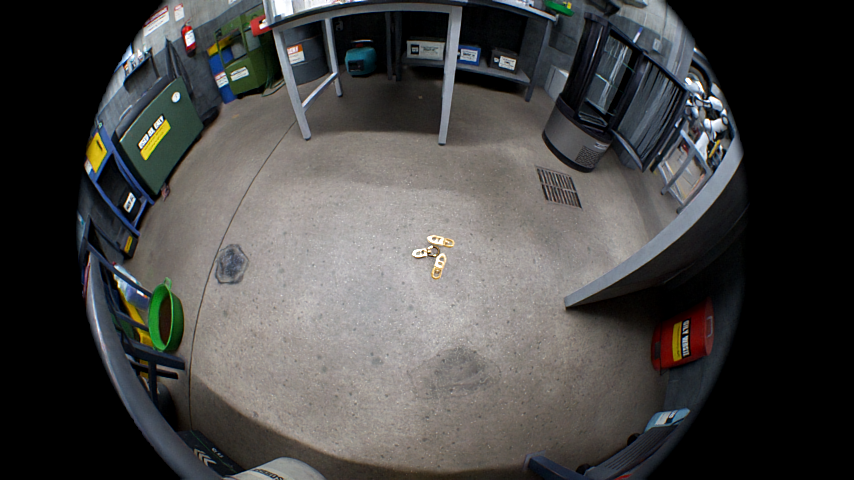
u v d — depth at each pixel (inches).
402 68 70.48
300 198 37.42
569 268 31.41
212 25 36.06
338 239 33.43
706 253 13.73
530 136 49.46
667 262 14.26
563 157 44.48
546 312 27.89
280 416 18.96
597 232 35.21
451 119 50.70
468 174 40.90
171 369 16.54
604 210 38.31
